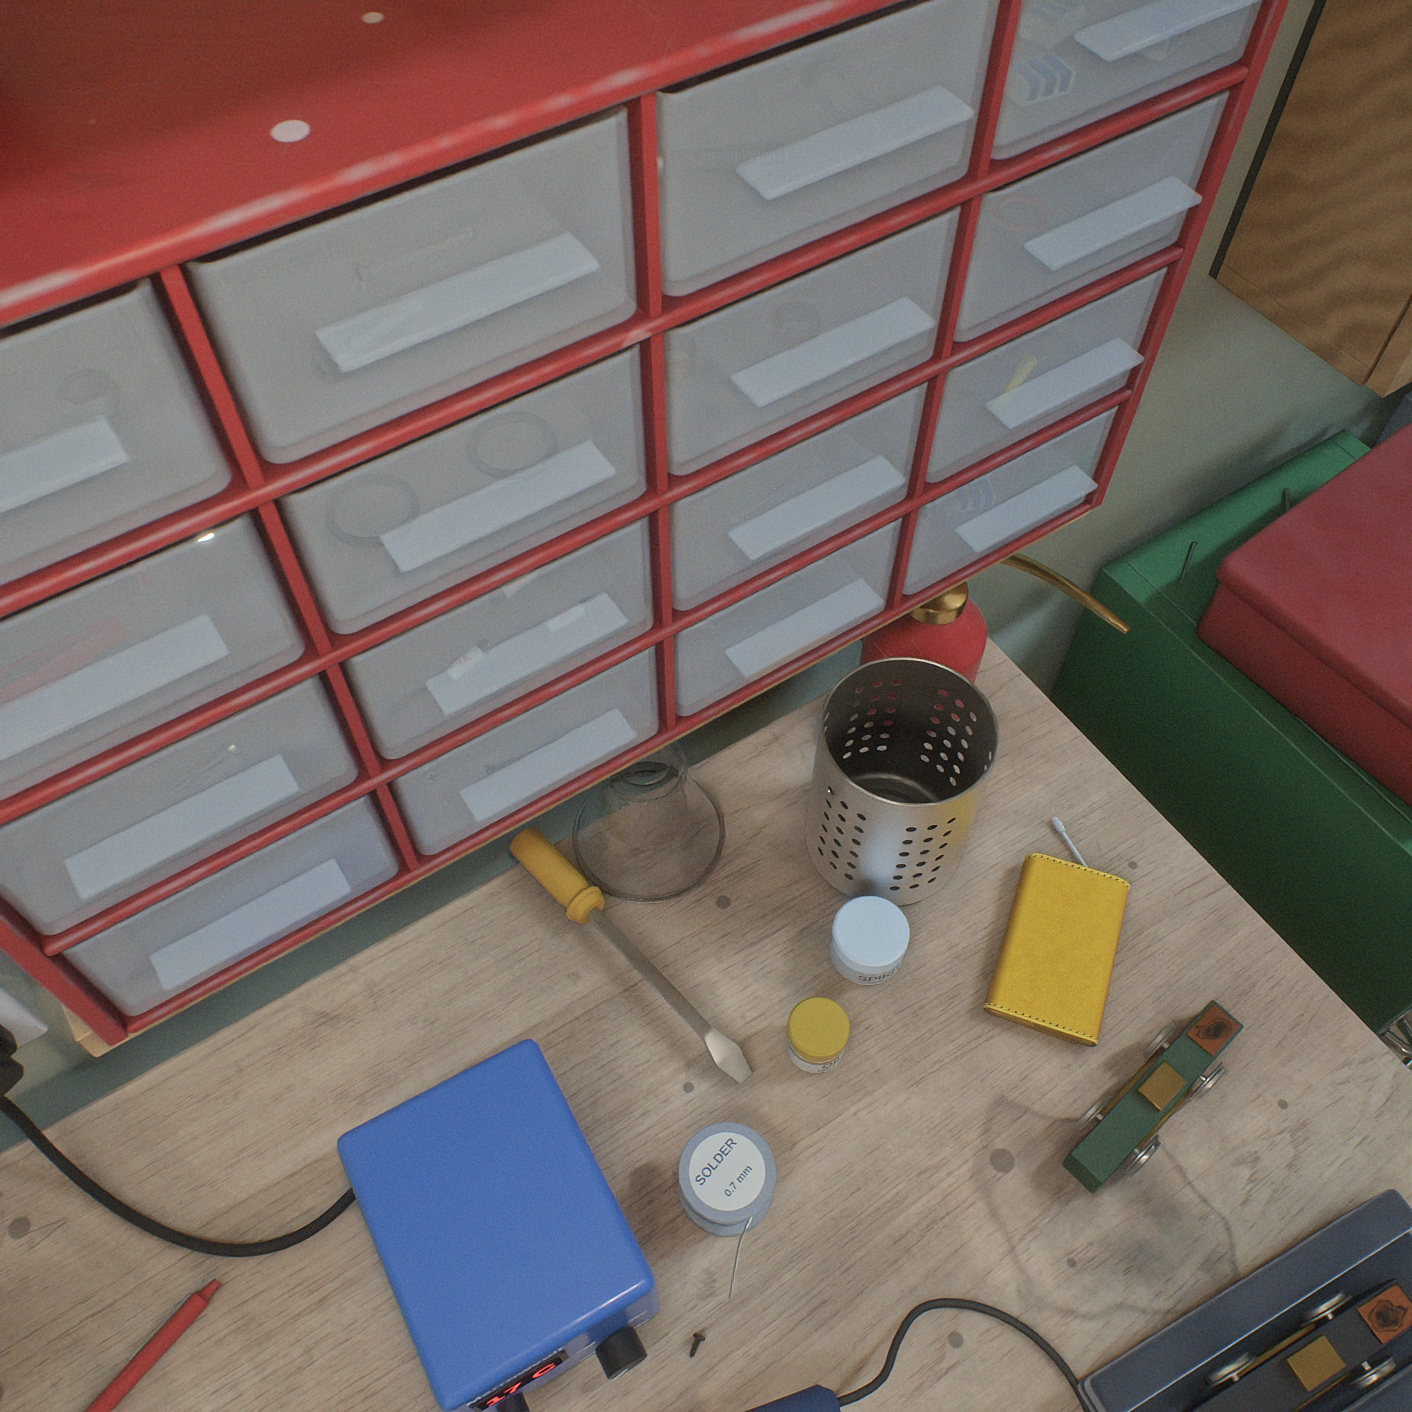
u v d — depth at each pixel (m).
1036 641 1.153
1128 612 1.078
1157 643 1.065
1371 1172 0.710
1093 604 0.696
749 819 0.832
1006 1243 0.689
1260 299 0.830
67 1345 0.661
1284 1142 0.719
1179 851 0.820
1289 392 1.074
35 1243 0.688
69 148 0.289
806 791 0.844
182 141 0.291
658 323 0.372
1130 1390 0.624
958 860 0.791
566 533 0.423
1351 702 0.941
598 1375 0.654
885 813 0.700
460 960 0.778
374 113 0.297
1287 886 1.067
